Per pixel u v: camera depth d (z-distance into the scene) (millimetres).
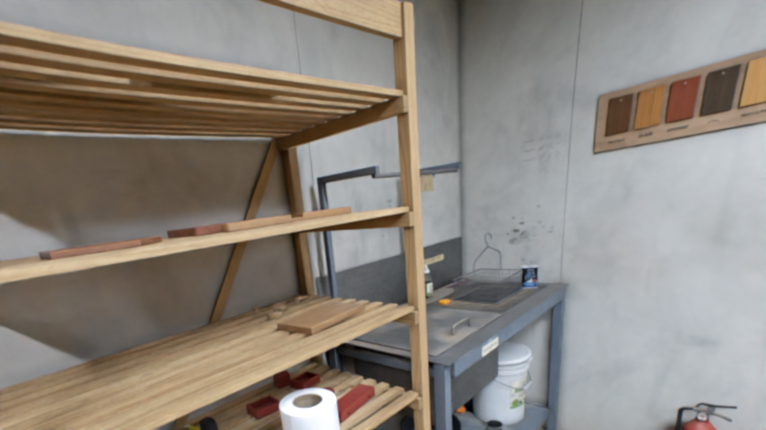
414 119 1033
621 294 1857
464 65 2073
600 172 1788
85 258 589
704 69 1495
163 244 719
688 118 1552
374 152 1734
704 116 1523
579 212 1885
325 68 1490
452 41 2019
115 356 1059
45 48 533
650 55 1588
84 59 595
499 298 1892
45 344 1001
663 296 1752
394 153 1827
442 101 2031
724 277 1608
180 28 1123
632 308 1842
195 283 1251
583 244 1909
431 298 2056
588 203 1850
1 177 905
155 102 802
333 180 1407
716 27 1462
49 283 990
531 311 1691
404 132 1038
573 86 1776
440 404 1316
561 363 2135
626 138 1688
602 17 1657
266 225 968
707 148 1546
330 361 1677
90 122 903
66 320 1025
